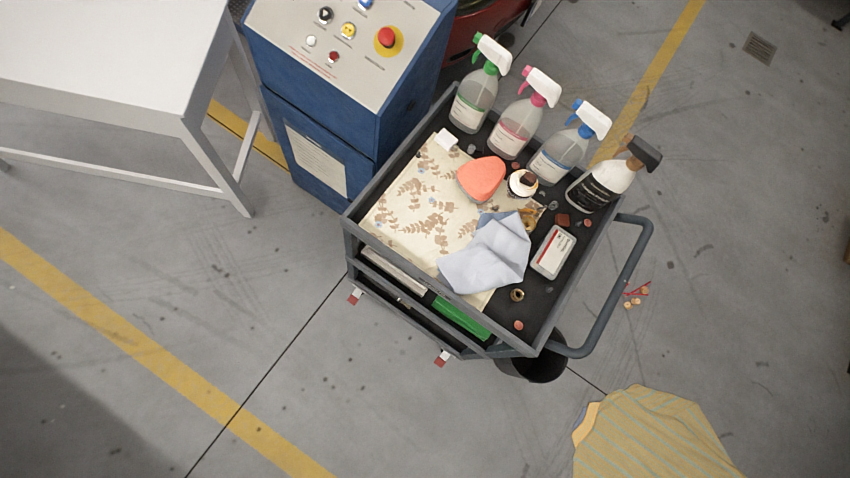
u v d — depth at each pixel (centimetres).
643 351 185.7
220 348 160.7
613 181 89.9
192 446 149.9
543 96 84.3
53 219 165.5
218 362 159.2
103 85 102.5
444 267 94.1
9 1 105.4
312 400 160.1
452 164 103.4
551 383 175.5
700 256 204.4
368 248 120.5
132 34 107.7
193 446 149.9
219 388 156.6
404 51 91.9
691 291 198.0
